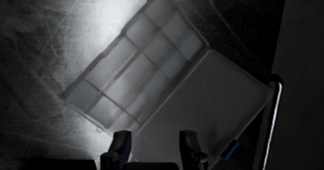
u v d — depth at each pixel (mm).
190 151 185
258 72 445
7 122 316
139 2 336
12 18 289
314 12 1683
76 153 361
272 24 428
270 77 482
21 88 312
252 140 485
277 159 1949
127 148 193
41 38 305
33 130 331
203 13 375
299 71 1780
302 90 1844
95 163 365
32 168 322
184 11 363
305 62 1778
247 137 478
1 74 300
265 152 538
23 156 335
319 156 2140
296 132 1946
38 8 296
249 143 484
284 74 1734
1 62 297
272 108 515
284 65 1712
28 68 309
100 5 320
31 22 297
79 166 350
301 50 1732
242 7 397
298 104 1868
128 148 199
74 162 355
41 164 334
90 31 324
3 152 324
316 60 1813
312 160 2118
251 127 475
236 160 483
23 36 298
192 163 169
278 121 1838
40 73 315
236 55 418
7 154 327
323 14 1718
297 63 1752
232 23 398
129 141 203
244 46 419
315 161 2138
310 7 1658
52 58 316
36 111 326
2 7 283
